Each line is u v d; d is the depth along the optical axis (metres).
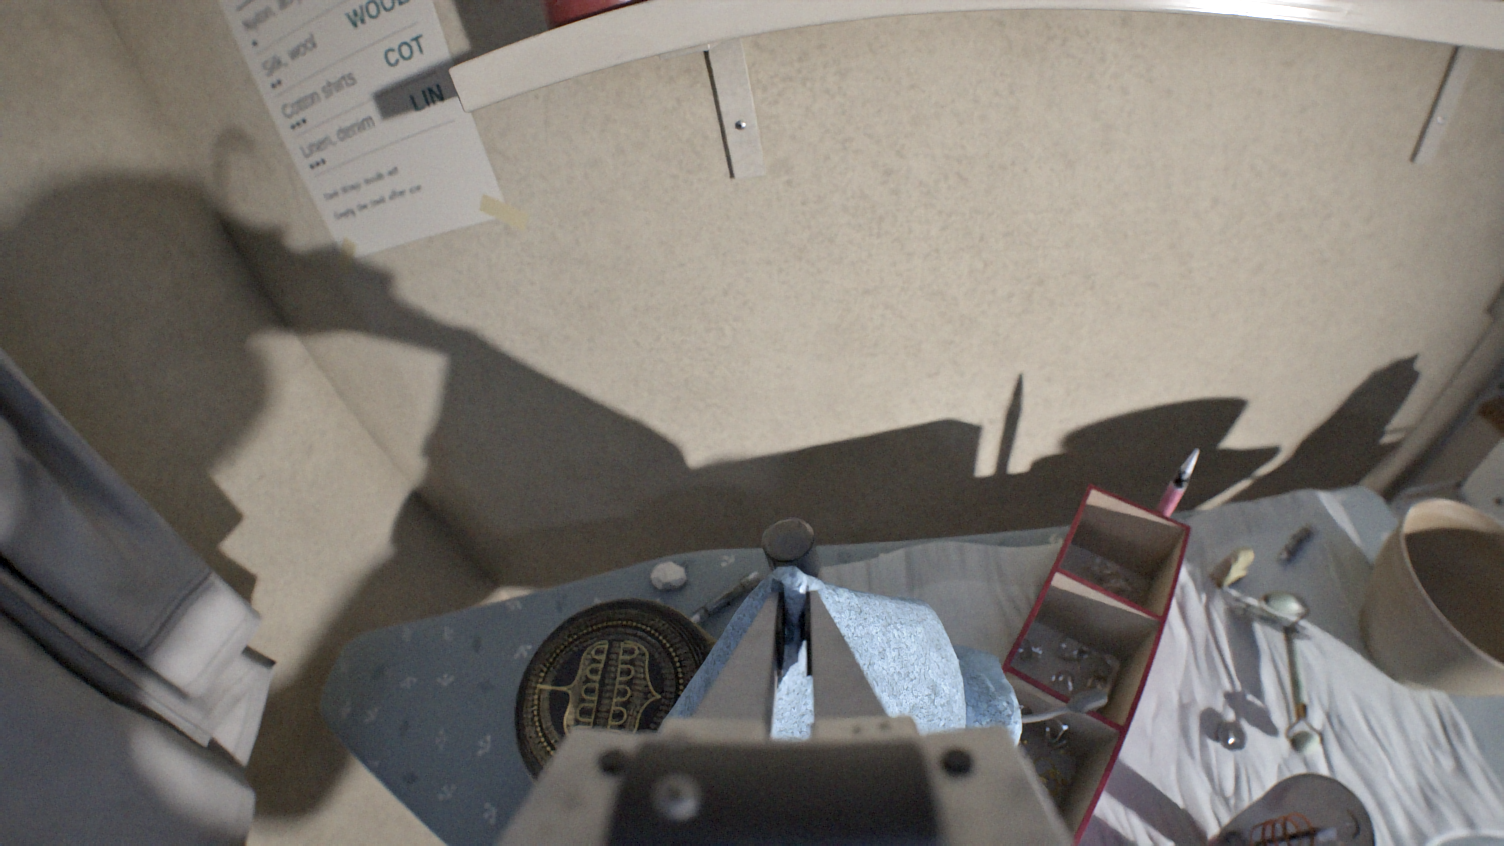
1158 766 0.292
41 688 0.153
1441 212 0.281
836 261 0.422
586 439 0.594
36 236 0.243
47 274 0.255
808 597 0.197
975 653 0.336
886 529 0.659
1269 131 0.287
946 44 0.300
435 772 0.389
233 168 0.379
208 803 0.228
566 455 0.617
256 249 0.443
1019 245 0.392
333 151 0.371
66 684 0.165
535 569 0.824
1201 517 0.426
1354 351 0.397
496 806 0.364
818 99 0.337
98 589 0.196
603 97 0.345
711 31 0.178
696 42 0.181
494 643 0.487
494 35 0.314
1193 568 0.393
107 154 0.293
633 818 0.062
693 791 0.065
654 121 0.356
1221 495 0.569
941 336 0.460
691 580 0.509
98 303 0.299
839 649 0.154
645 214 0.408
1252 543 0.390
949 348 0.468
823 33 0.306
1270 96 0.271
